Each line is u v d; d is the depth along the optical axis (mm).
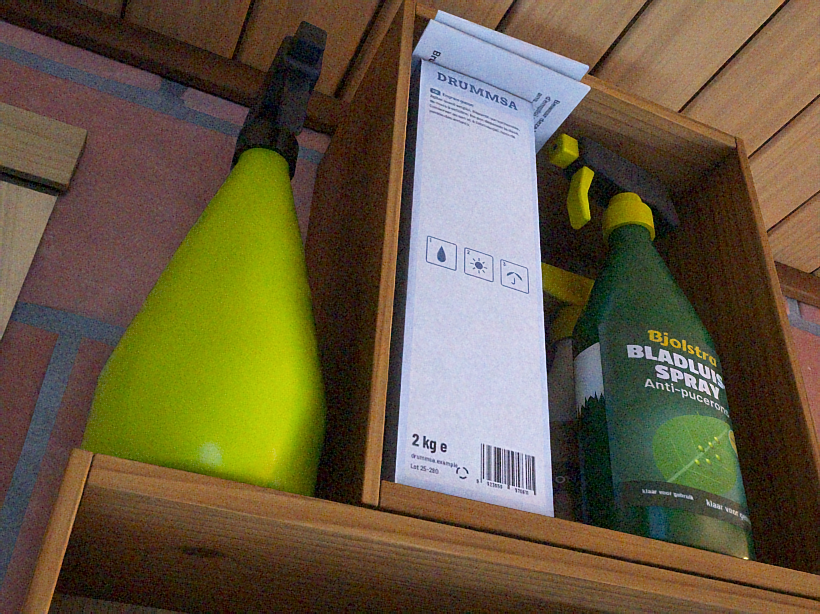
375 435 343
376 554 334
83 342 491
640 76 639
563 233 675
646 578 362
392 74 482
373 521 322
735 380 525
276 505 309
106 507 303
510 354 402
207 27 620
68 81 583
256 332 346
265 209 407
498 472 365
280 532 317
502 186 463
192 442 311
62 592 409
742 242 554
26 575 416
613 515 401
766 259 530
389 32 524
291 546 331
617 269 495
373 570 352
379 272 391
